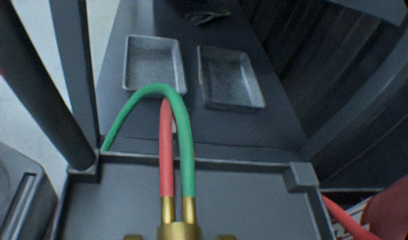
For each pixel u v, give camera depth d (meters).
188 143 0.183
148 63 0.746
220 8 1.101
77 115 0.438
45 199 0.538
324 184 0.616
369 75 0.514
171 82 0.701
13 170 0.503
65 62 0.344
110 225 0.173
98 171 0.193
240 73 0.775
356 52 0.537
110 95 0.641
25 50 0.102
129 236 0.153
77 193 0.185
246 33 0.972
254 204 0.198
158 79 0.703
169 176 0.177
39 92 0.117
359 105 0.426
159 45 0.799
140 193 0.192
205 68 0.767
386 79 0.366
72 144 0.153
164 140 0.189
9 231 0.435
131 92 0.622
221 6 1.119
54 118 0.132
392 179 0.428
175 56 0.776
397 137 0.421
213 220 0.185
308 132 0.730
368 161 0.493
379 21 0.462
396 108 0.437
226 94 0.698
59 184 0.670
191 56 0.808
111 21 1.286
